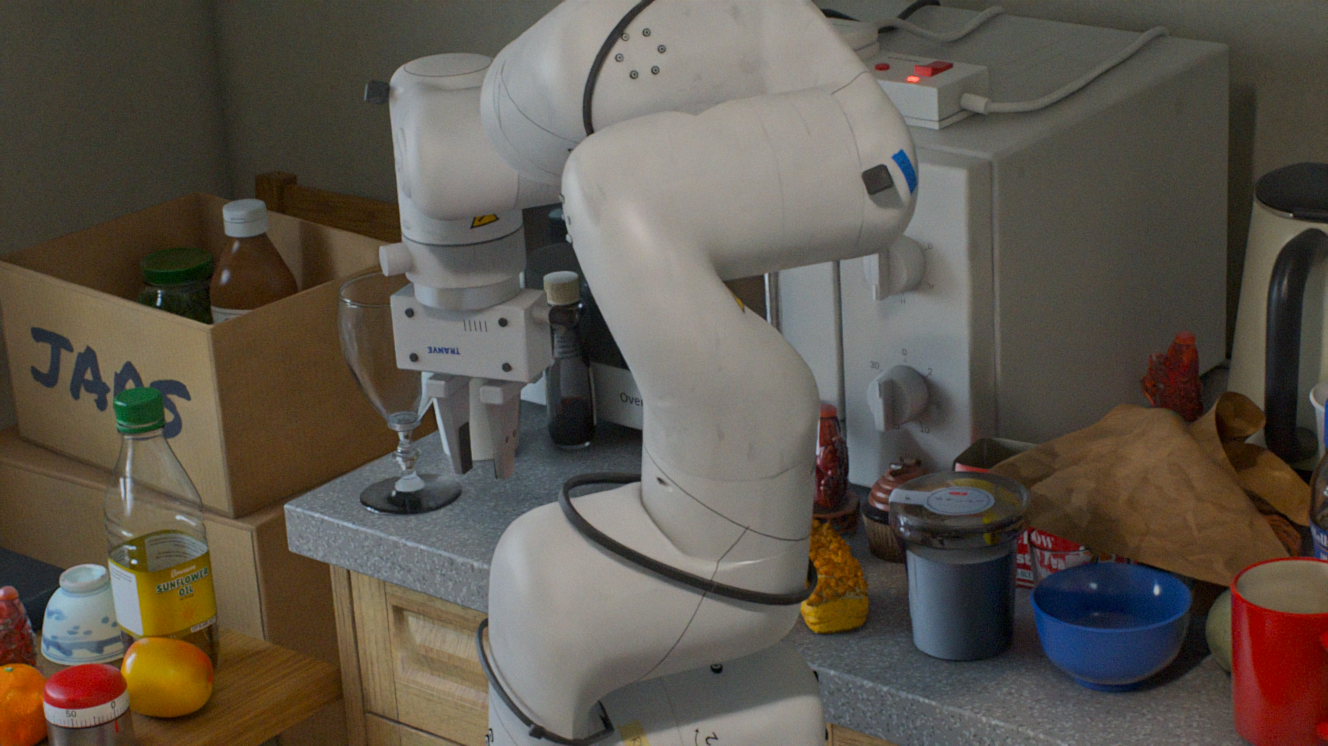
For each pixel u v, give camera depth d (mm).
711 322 1349
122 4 3019
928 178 2004
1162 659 1825
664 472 1408
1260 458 2024
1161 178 2187
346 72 3014
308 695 2283
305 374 2602
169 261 2807
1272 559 1791
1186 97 2193
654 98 1457
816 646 1932
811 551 1989
